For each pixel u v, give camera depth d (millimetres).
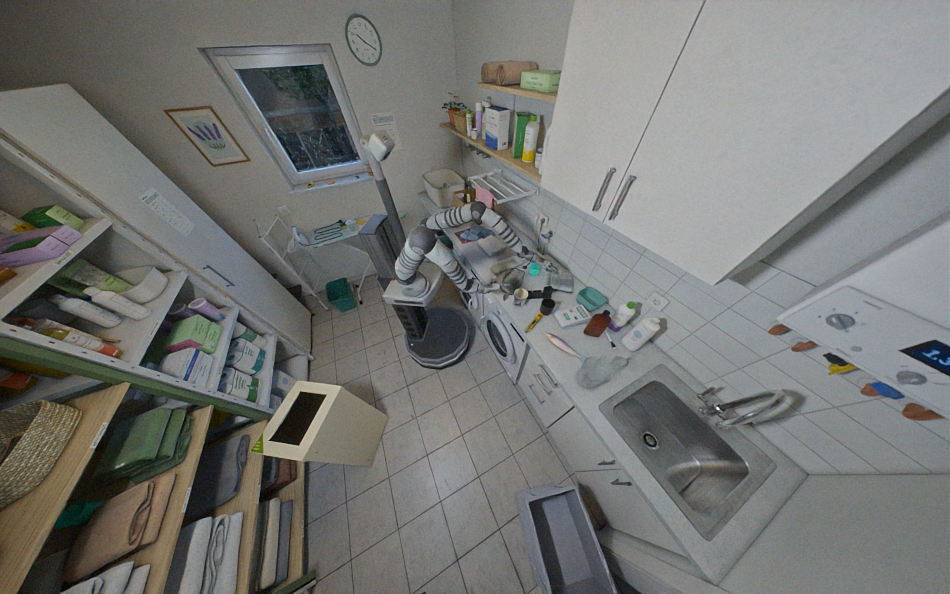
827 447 768
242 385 1370
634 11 582
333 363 2164
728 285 846
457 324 2109
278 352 1993
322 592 1249
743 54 459
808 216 544
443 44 1823
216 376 1193
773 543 692
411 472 1591
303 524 1348
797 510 742
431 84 1960
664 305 1080
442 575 1277
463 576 1272
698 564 704
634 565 949
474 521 1418
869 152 383
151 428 895
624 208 794
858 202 564
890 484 646
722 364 960
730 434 928
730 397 980
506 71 1164
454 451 1666
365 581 1270
